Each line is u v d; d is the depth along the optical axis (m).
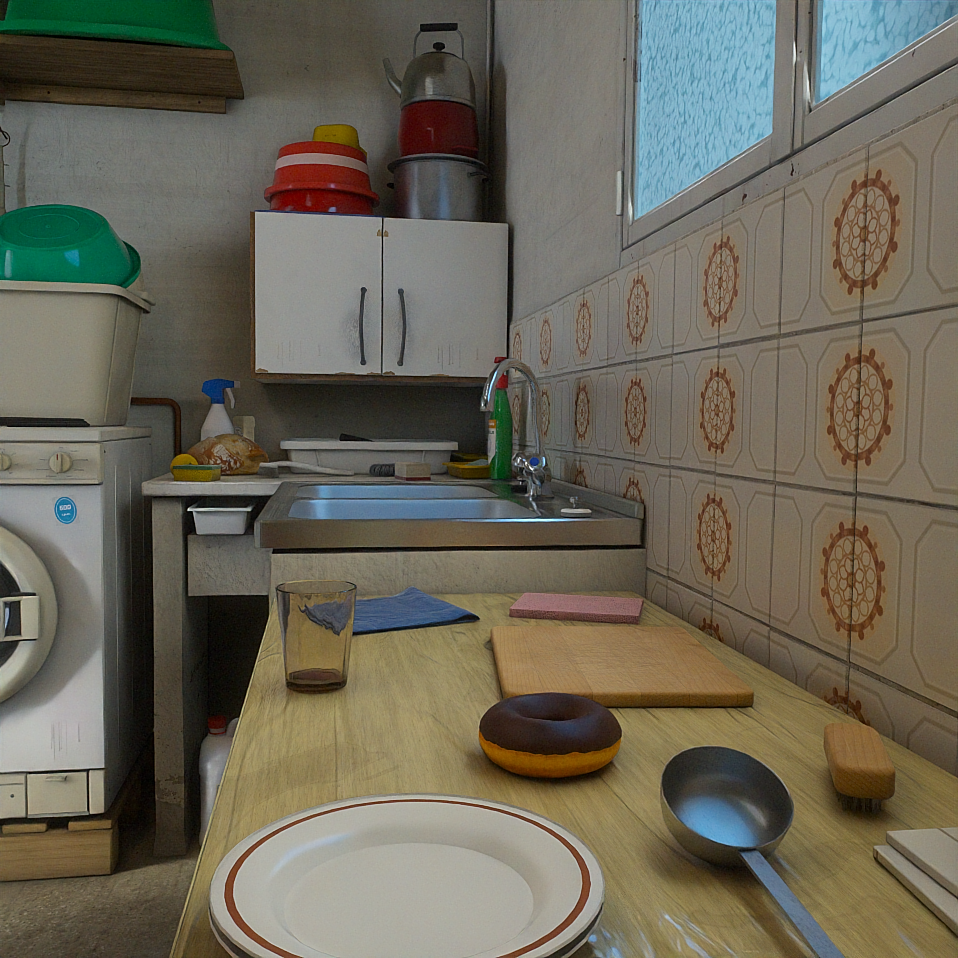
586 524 1.368
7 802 1.995
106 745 2.035
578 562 1.370
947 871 0.494
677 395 1.261
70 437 1.960
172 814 2.133
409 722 0.768
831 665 0.875
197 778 2.347
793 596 0.946
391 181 2.714
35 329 2.110
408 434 2.768
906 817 0.595
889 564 0.785
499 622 1.148
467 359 2.419
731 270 1.093
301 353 2.350
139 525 2.388
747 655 1.050
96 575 1.998
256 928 0.411
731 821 0.555
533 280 2.198
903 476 0.766
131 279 2.251
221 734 2.195
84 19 2.264
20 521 1.966
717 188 1.148
